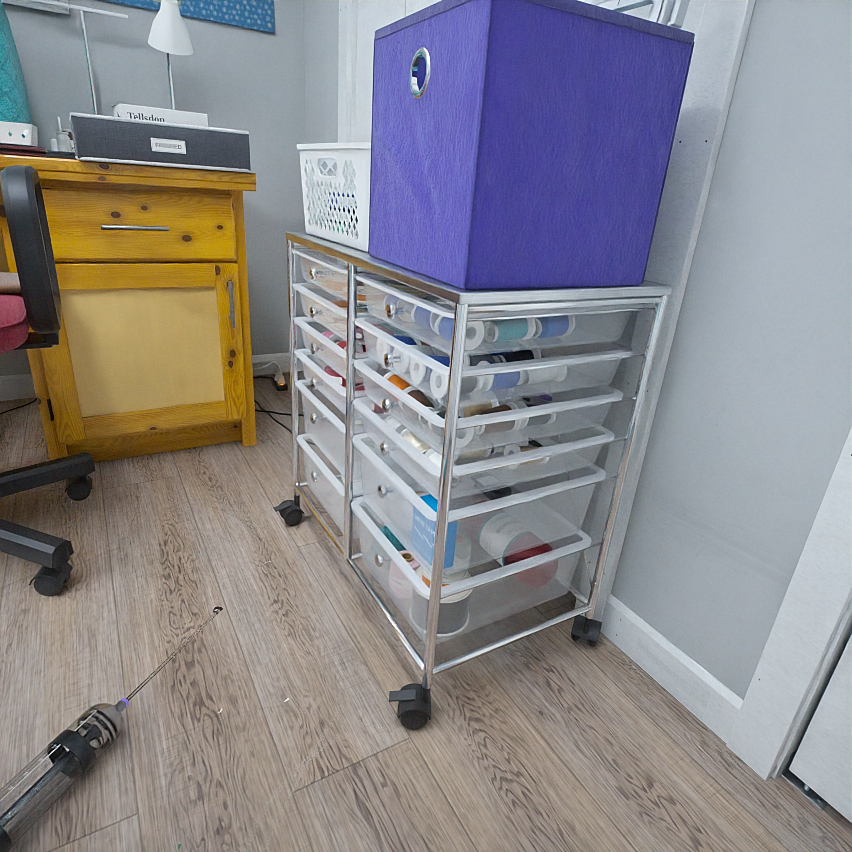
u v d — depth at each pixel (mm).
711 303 808
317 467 1185
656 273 862
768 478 773
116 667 930
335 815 739
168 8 1572
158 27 1588
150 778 767
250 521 1343
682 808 780
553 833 738
